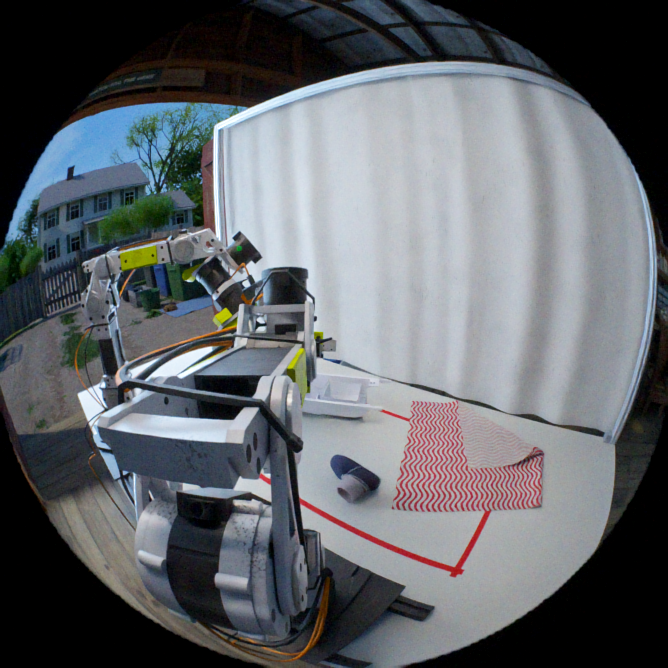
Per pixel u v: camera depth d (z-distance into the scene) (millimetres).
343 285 1081
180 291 5060
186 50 1128
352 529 520
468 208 739
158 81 1055
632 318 515
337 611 313
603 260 544
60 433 1657
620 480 1024
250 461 98
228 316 593
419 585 380
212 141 2483
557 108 445
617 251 507
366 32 1685
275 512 115
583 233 557
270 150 1069
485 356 846
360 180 898
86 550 754
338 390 929
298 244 1154
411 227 861
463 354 877
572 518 408
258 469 108
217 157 1199
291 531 134
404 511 553
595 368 633
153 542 94
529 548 388
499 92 541
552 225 617
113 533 1014
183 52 1122
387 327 1005
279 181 1093
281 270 375
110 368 577
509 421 784
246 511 122
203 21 967
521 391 784
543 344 727
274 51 1704
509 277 734
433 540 474
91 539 879
